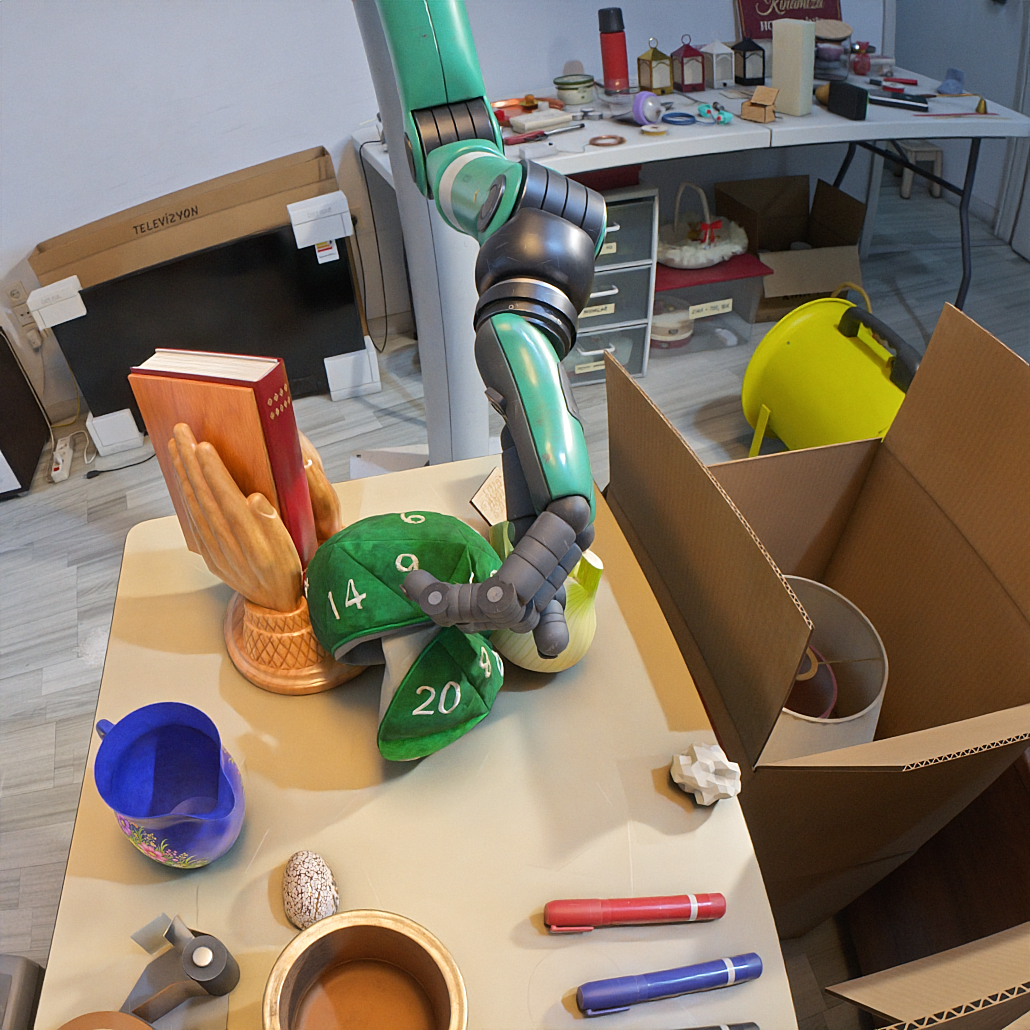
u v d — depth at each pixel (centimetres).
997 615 27.6
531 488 29.9
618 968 30.8
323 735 52.5
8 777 160.6
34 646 187.3
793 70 66.0
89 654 175.3
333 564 43.3
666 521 45.4
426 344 96.6
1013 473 24.3
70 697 168.5
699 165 127.1
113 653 69.8
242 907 46.5
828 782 34.5
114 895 52.0
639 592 44.8
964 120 44.6
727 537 34.9
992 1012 6.8
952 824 36.1
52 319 199.4
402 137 72.9
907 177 110.9
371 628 41.3
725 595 37.1
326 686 54.5
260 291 179.3
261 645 57.0
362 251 189.7
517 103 126.8
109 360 209.7
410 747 41.9
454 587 32.7
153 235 190.0
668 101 97.1
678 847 32.7
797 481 49.1
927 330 92.2
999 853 28.4
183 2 145.3
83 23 155.7
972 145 49.8
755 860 29.1
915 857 41.9
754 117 76.4
